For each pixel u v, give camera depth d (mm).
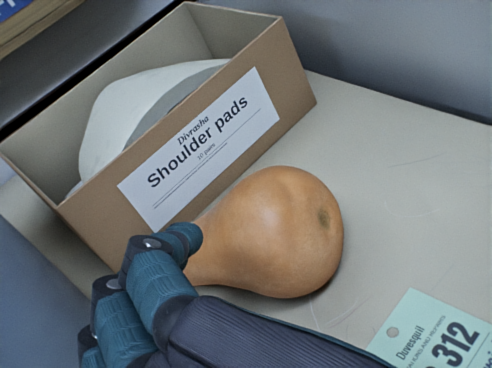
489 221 291
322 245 273
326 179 361
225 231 281
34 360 267
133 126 363
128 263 167
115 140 370
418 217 311
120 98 401
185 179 371
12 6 457
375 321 277
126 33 558
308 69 503
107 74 447
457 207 305
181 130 357
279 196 271
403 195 326
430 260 289
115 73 450
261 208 268
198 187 380
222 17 436
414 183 329
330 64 468
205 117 365
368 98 402
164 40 467
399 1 354
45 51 522
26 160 431
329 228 282
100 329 168
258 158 405
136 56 456
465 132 341
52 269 290
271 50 380
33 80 525
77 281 392
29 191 508
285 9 464
